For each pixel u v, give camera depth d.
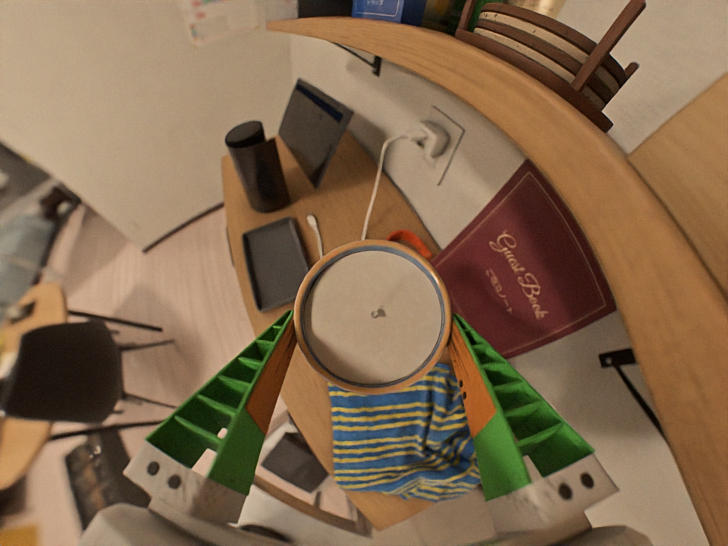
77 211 1.213
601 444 0.108
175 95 0.522
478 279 0.272
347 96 0.476
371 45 0.066
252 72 0.670
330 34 0.084
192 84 0.535
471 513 0.387
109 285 0.962
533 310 0.203
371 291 0.126
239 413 0.055
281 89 0.849
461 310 0.309
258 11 0.392
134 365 0.785
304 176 0.452
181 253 1.177
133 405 0.659
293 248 0.375
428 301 0.124
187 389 0.833
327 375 0.104
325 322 0.120
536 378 0.251
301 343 0.110
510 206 0.206
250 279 0.335
